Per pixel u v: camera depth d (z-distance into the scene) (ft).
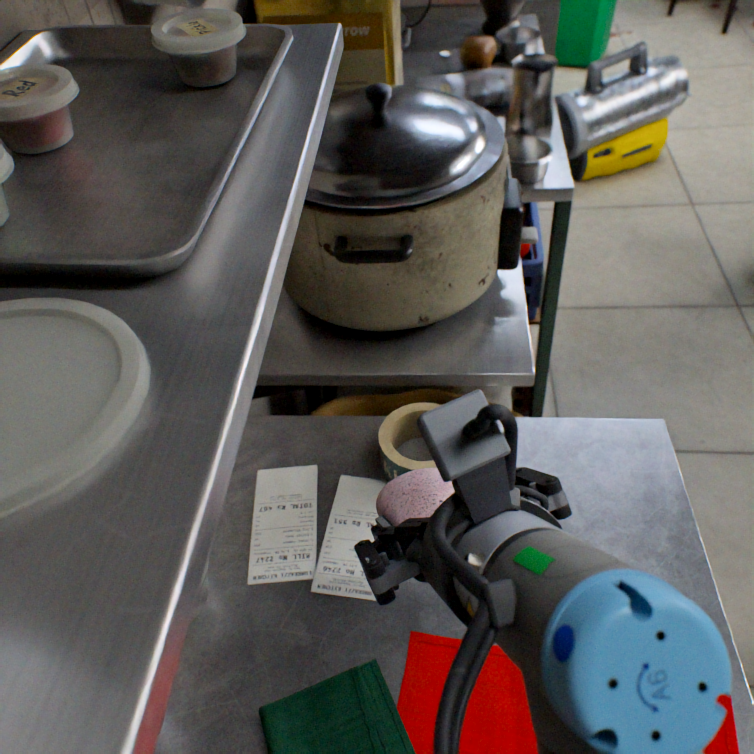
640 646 0.842
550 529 1.151
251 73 1.766
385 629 2.369
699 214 8.947
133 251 1.245
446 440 1.202
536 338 7.541
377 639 2.347
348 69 4.302
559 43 12.062
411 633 2.350
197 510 0.851
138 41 1.863
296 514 2.704
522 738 2.113
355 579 2.498
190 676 2.308
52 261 1.135
